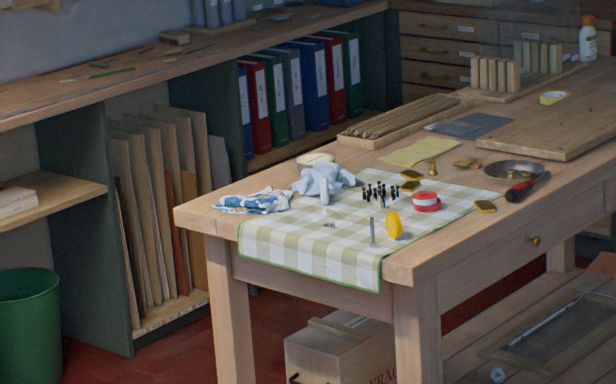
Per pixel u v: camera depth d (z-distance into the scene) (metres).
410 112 3.282
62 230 4.130
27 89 3.880
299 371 3.038
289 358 3.048
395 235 2.564
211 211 2.805
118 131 4.161
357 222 2.683
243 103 4.362
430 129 3.246
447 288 2.605
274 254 2.666
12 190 3.799
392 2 4.722
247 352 2.958
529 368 3.398
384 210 2.737
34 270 4.020
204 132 4.299
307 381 3.030
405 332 2.575
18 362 3.865
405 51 4.763
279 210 2.780
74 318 4.220
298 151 4.533
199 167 4.362
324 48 4.618
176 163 4.228
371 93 4.868
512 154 3.023
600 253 4.497
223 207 2.820
